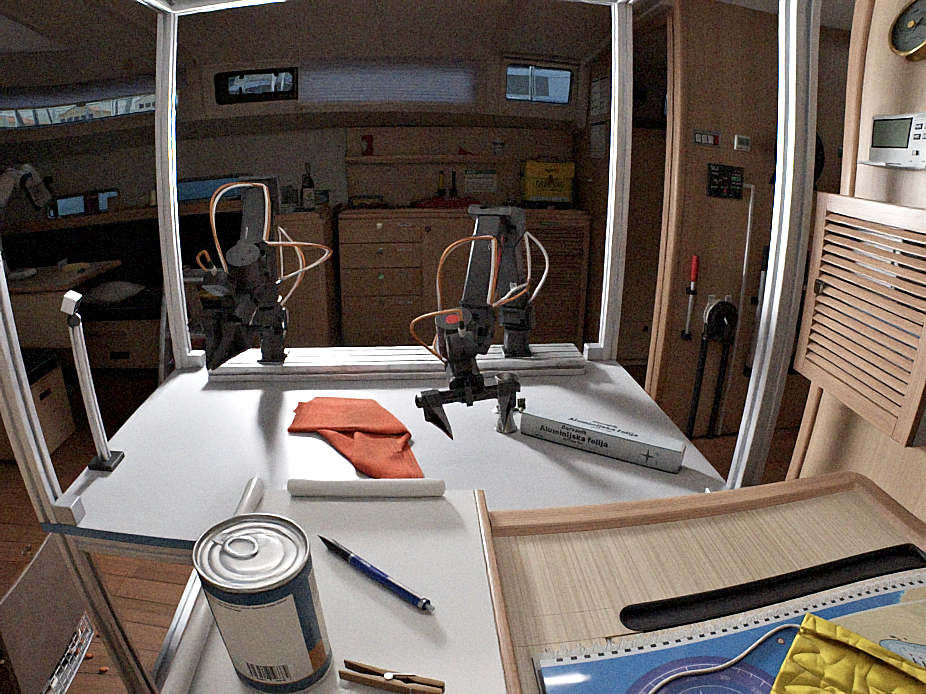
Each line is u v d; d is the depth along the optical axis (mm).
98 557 1551
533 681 359
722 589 438
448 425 856
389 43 2829
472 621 393
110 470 859
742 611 410
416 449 1007
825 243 1062
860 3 971
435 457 981
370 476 916
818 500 553
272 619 285
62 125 2807
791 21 564
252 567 295
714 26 1917
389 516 522
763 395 721
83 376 818
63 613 1087
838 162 2132
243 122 3160
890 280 856
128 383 2993
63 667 1111
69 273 2561
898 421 828
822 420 1256
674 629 399
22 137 2792
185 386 1241
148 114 2909
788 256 657
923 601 365
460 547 480
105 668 1132
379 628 382
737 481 780
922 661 316
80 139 2947
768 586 444
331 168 3611
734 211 2183
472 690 327
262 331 889
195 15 2077
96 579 777
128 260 3312
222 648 343
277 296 1253
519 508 836
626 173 1292
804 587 434
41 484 670
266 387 1253
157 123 1144
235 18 2215
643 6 2088
